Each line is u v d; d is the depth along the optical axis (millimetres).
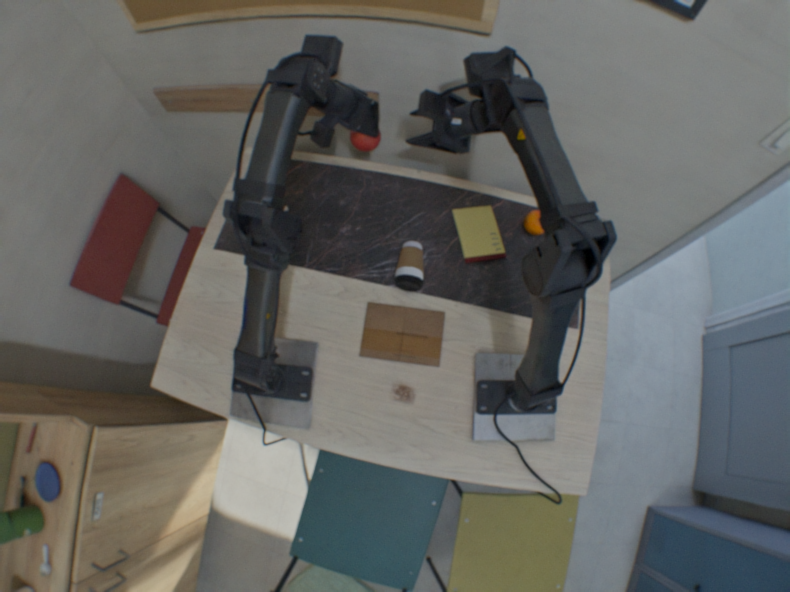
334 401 705
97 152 715
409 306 765
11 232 518
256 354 558
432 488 901
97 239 762
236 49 609
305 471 1323
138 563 715
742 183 561
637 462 1304
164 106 792
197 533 1082
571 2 385
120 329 974
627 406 1386
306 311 762
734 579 641
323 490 898
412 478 910
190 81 713
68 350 753
